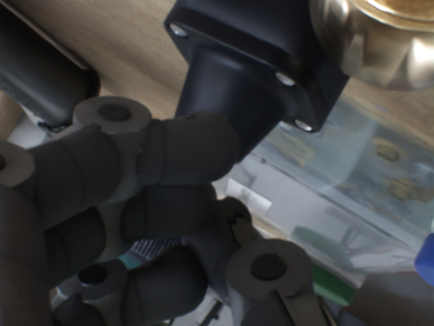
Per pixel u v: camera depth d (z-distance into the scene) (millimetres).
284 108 240
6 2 607
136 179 156
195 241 182
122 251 173
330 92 244
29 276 113
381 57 181
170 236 174
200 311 2841
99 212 164
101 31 524
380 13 164
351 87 359
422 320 2921
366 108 375
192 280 176
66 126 645
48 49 619
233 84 231
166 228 171
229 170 160
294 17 222
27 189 131
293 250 170
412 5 163
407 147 394
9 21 592
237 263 169
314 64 223
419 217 512
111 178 147
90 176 143
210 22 228
